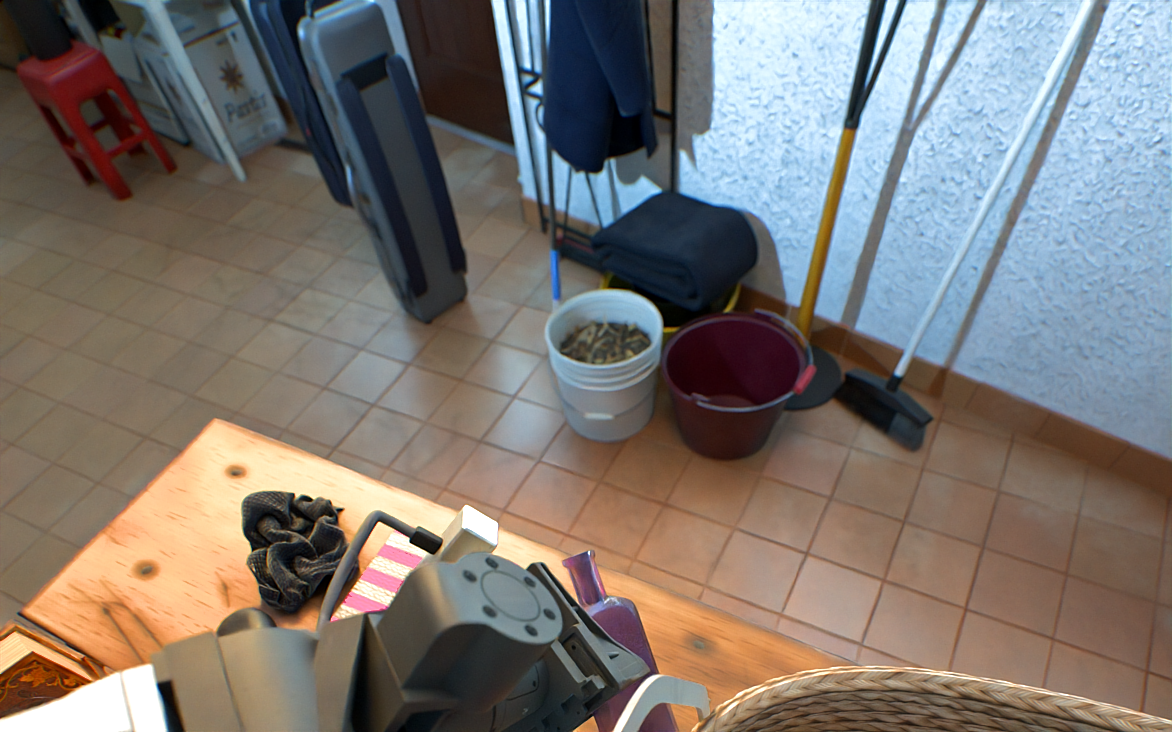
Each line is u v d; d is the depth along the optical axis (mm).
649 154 1652
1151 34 1079
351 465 1833
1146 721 391
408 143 1729
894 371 1672
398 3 2435
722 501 1694
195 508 754
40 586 1696
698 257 1647
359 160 1674
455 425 1883
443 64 2512
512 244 2290
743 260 1730
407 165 1759
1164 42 1075
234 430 810
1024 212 1386
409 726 299
